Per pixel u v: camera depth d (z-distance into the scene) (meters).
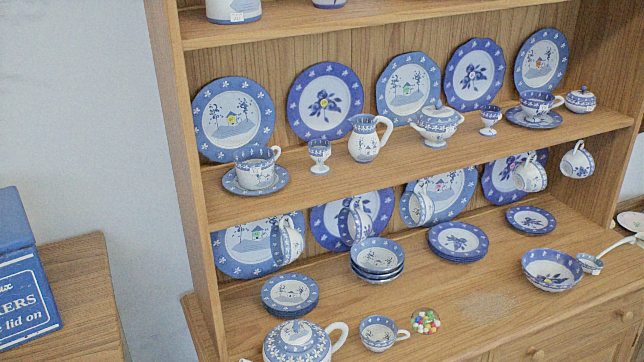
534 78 1.517
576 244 1.541
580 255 1.453
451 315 1.305
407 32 1.294
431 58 1.357
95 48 1.056
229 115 1.191
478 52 1.398
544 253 1.432
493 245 1.514
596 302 1.343
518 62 1.453
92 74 1.076
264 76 1.195
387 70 1.296
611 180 1.514
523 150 1.276
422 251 1.498
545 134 1.328
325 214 1.430
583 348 1.467
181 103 0.877
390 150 1.268
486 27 1.384
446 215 1.604
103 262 1.110
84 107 1.098
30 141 1.084
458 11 1.023
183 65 0.850
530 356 1.352
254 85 1.174
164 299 1.397
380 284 1.381
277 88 1.221
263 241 1.388
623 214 1.917
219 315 1.114
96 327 0.948
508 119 1.412
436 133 1.231
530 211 1.627
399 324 1.283
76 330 0.942
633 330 1.547
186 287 1.408
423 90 1.377
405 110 1.378
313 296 1.294
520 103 1.371
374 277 1.336
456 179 1.578
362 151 1.182
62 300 1.011
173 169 1.193
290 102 1.225
